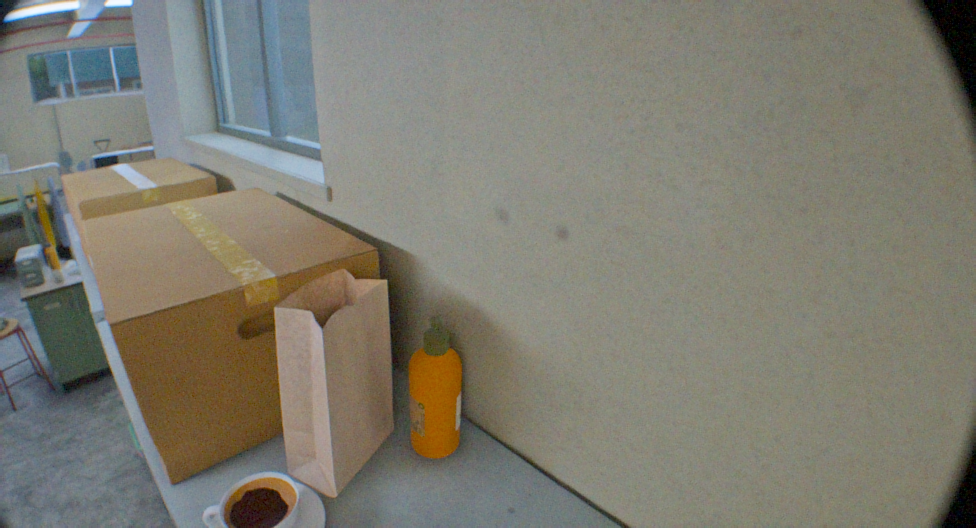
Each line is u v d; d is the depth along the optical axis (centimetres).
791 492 44.4
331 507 62.8
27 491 251.6
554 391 65.4
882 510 37.8
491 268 67.5
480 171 63.5
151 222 87.6
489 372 74.9
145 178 132.2
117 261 69.5
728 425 47.9
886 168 32.0
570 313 59.3
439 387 65.3
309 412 62.5
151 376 57.6
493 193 62.9
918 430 34.3
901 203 31.9
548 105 52.8
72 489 260.5
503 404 74.6
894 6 27.9
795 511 44.5
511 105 56.5
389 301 91.3
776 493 45.6
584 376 60.6
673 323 49.4
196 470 66.3
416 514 62.4
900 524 36.5
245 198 103.6
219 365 63.9
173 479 63.9
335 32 78.6
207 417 65.0
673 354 50.5
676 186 45.0
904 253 32.6
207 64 163.7
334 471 63.3
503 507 63.8
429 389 65.4
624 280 52.3
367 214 87.8
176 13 150.2
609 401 58.8
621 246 51.3
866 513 39.0
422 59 65.3
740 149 39.8
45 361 381.4
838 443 39.9
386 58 70.8
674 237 46.7
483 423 80.2
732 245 42.7
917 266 32.1
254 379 68.4
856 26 30.5
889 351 35.0
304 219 89.9
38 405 327.5
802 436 42.3
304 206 106.7
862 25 30.2
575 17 47.2
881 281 34.3
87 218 112.2
